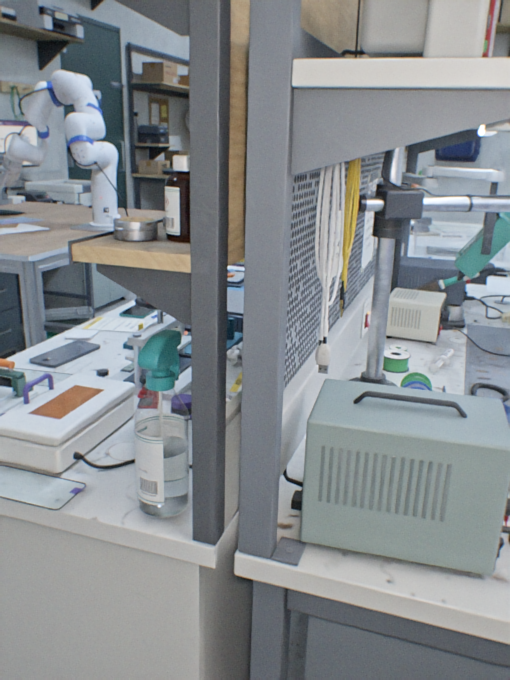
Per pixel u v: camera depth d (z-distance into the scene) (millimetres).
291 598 719
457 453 633
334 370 1015
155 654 814
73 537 797
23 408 910
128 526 747
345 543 700
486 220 1291
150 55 5714
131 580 787
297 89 545
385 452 653
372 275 1454
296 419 789
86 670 867
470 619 632
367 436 652
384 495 669
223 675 907
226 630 892
